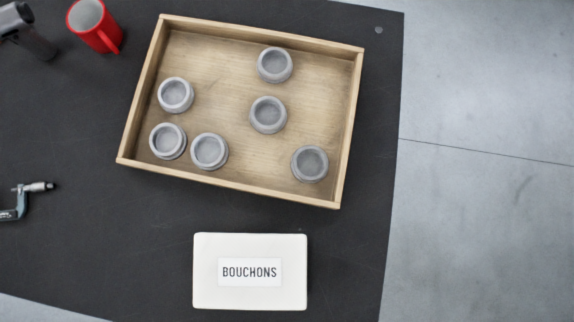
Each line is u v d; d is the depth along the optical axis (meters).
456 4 1.631
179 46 0.697
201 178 0.602
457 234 1.424
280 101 0.644
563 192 1.453
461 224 1.432
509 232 1.423
